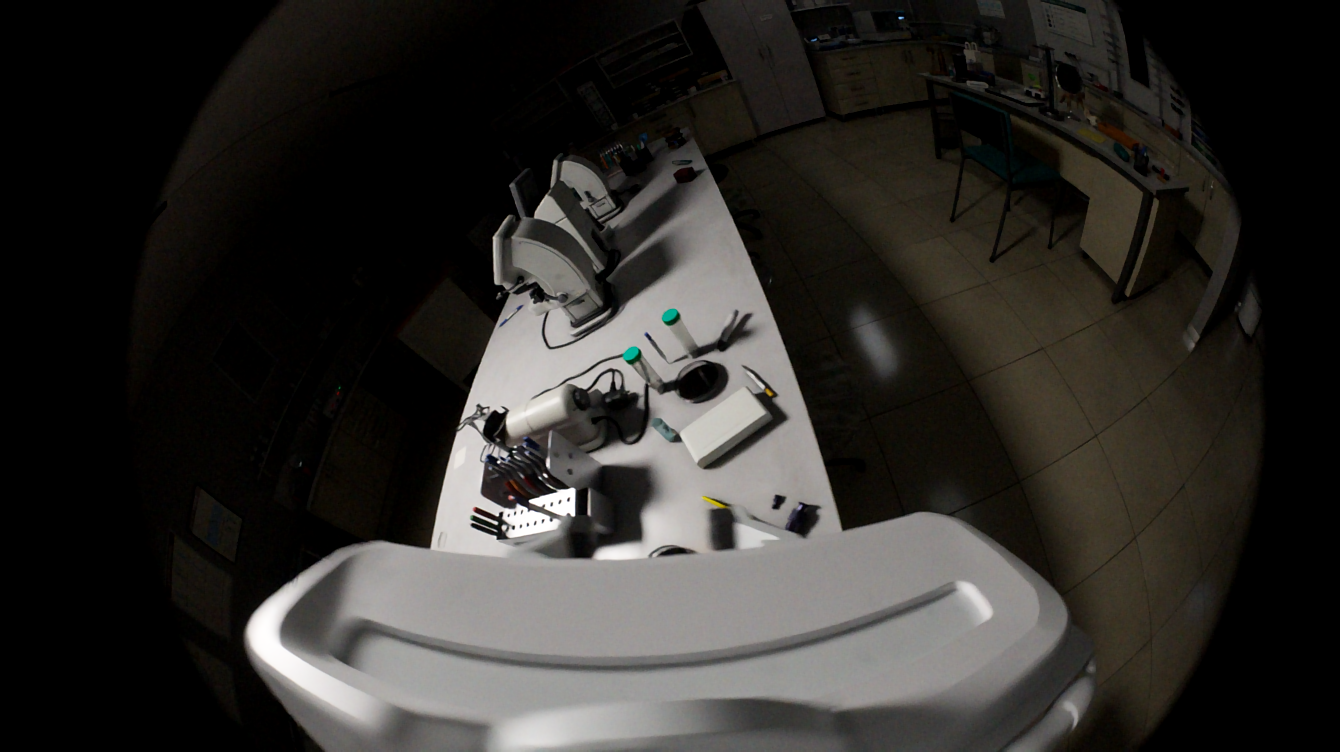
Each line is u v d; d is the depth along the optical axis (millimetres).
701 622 63
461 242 3503
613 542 561
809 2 2123
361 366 2383
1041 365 1004
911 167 2070
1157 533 386
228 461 999
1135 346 731
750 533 119
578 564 83
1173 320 570
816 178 2425
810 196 2293
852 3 2097
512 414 647
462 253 4427
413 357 3060
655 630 60
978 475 958
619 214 1415
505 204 3491
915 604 61
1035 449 881
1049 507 757
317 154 1649
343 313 2489
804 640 57
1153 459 518
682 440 623
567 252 805
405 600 55
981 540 74
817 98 2967
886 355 1375
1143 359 683
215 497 751
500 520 580
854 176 2253
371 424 2384
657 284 940
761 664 52
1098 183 693
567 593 70
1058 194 1329
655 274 976
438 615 54
